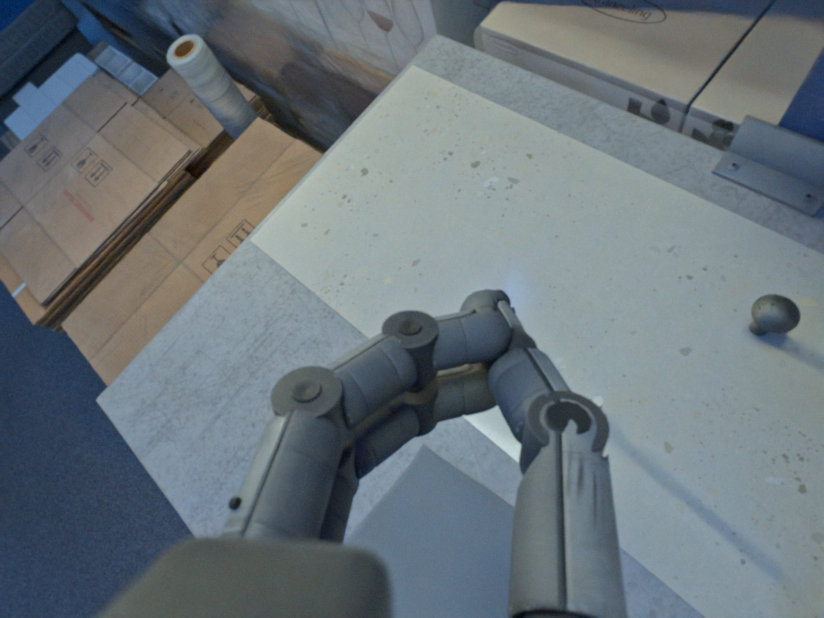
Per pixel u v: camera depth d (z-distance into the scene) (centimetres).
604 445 11.6
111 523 143.6
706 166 46.6
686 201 45.8
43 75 210.5
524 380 13.3
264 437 11.1
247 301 54.6
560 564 9.4
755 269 42.0
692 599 35.0
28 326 181.6
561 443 11.5
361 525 42.7
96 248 115.4
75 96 140.3
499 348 13.9
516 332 14.9
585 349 43.2
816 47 47.6
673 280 43.4
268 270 55.5
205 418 50.6
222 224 114.7
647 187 47.3
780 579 34.1
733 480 36.9
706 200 45.3
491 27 59.6
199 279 110.4
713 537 36.0
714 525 36.2
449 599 38.9
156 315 109.8
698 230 44.5
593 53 54.2
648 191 47.1
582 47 54.9
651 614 35.4
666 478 38.1
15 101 208.5
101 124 132.3
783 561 34.4
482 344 13.7
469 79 58.1
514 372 13.7
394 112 59.1
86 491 149.7
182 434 50.6
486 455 42.2
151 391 53.5
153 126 126.3
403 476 43.3
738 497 36.5
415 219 52.7
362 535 42.4
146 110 130.9
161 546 137.1
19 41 196.8
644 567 36.5
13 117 194.8
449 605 38.8
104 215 118.7
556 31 56.7
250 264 56.4
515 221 49.6
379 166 56.7
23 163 135.0
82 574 140.1
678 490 37.6
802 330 39.4
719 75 49.2
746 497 36.3
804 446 36.6
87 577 139.4
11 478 158.7
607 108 51.8
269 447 10.7
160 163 120.4
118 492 146.8
